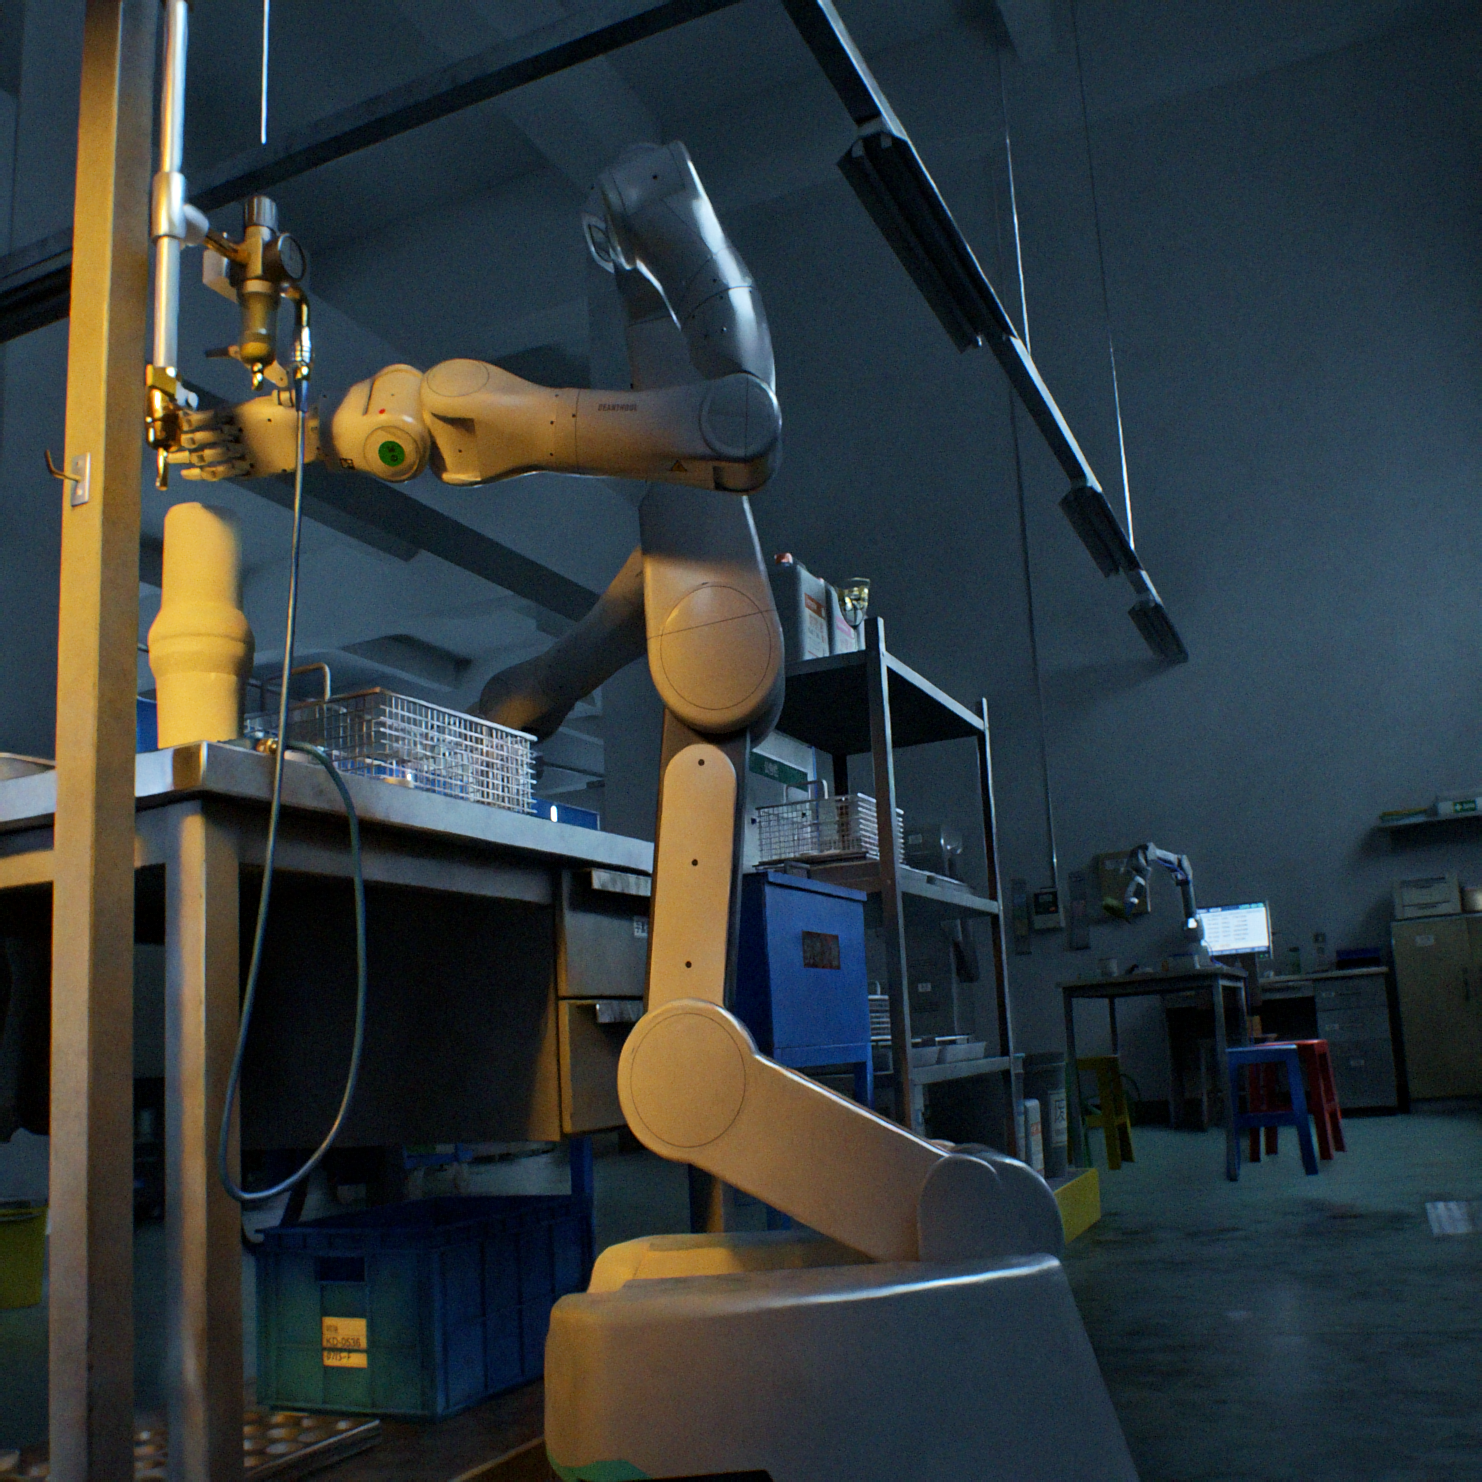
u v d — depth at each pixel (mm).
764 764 7113
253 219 1399
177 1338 1255
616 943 2005
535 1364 2067
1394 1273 3443
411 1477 1604
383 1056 1974
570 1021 1868
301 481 1432
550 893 1887
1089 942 9559
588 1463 1331
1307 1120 5686
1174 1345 2896
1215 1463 2096
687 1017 1565
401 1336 1881
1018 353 5028
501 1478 1653
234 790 1323
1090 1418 1410
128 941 1230
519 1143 10232
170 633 1584
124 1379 1169
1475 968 8187
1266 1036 8109
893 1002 3186
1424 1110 8239
